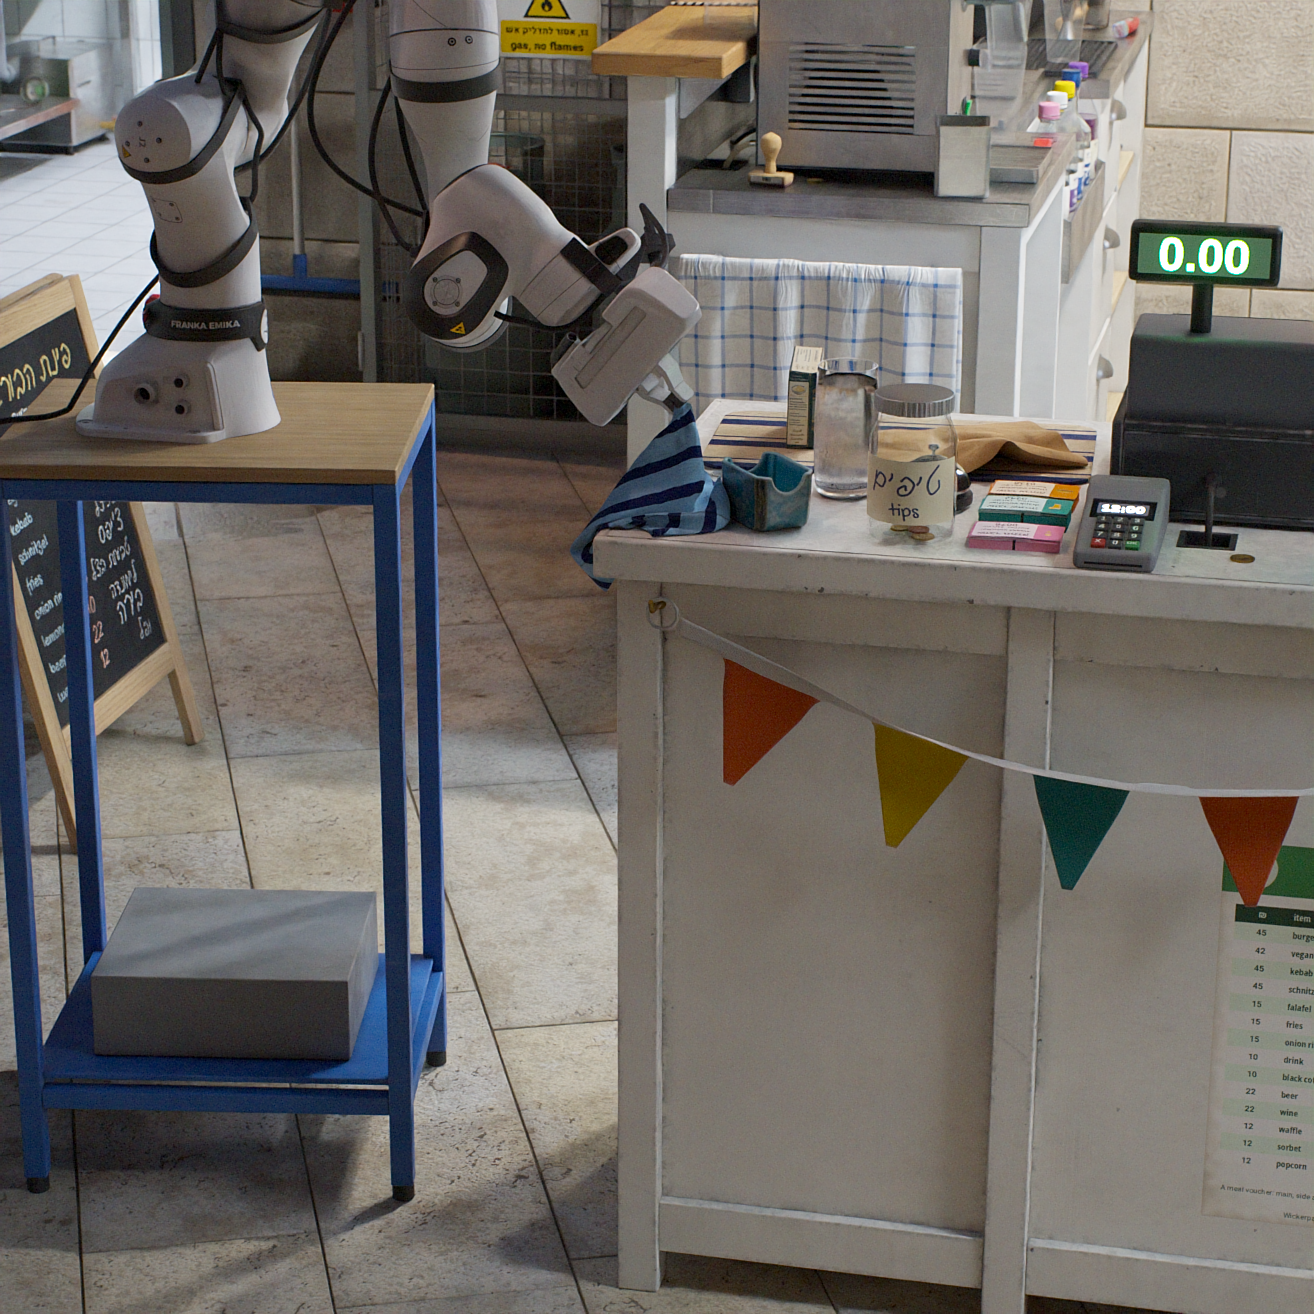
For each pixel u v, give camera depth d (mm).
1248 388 3238
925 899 3318
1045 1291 3415
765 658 3226
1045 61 5905
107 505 4938
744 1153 3460
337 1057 3716
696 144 4963
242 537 6195
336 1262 3581
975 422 3647
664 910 3389
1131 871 3257
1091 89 5779
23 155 10047
